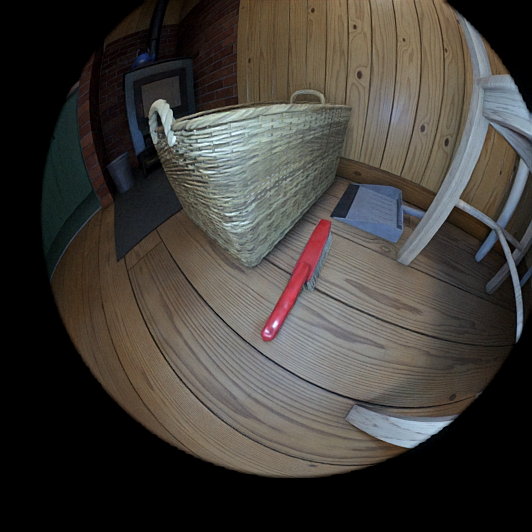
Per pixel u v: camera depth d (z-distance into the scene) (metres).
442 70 0.202
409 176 0.499
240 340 0.218
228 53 0.567
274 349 0.211
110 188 0.545
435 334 0.182
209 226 0.325
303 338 0.228
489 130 0.178
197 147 0.148
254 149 0.186
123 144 0.756
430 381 0.101
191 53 0.657
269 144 0.204
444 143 0.349
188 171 0.209
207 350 0.190
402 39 0.217
